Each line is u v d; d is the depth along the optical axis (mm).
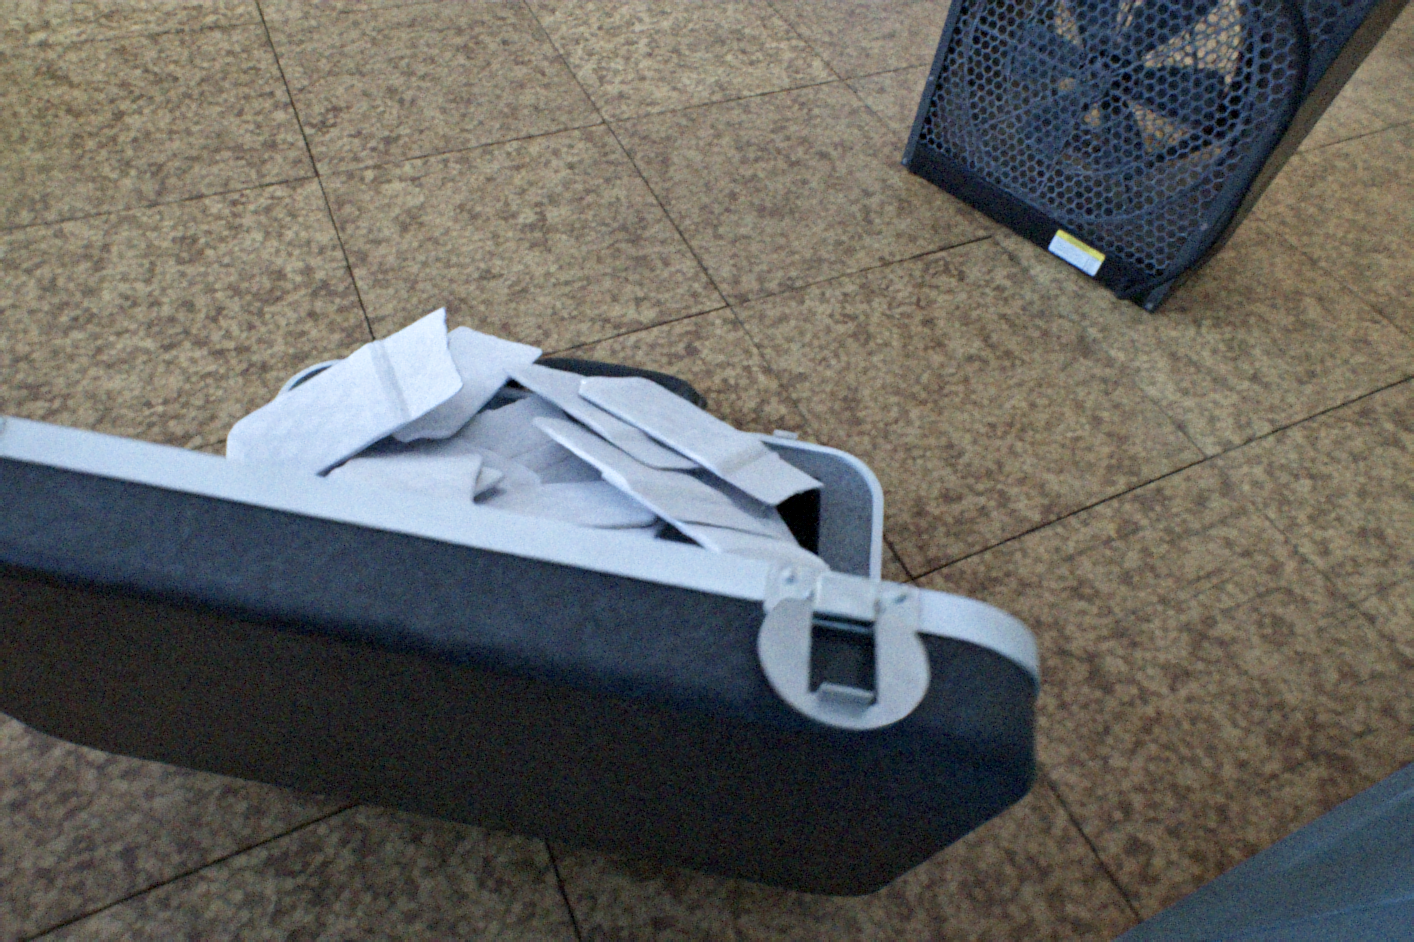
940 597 255
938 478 672
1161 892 505
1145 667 590
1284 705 582
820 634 246
